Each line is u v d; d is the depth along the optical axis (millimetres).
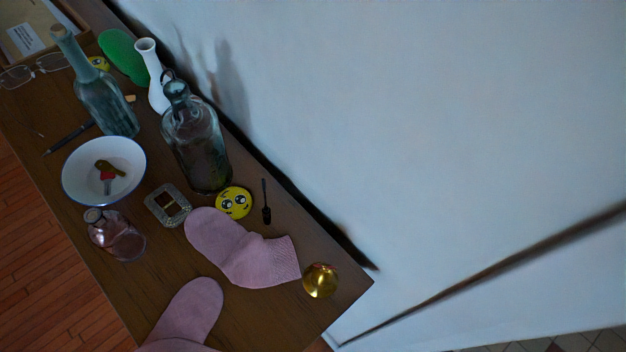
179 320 461
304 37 320
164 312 466
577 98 179
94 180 550
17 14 705
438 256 367
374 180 374
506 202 254
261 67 418
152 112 619
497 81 205
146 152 581
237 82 499
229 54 465
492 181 253
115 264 495
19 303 1232
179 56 631
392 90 275
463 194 283
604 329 1254
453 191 290
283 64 376
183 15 505
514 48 187
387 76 270
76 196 517
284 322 467
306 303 479
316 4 283
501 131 223
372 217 428
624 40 151
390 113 292
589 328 264
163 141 592
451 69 224
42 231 1354
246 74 461
